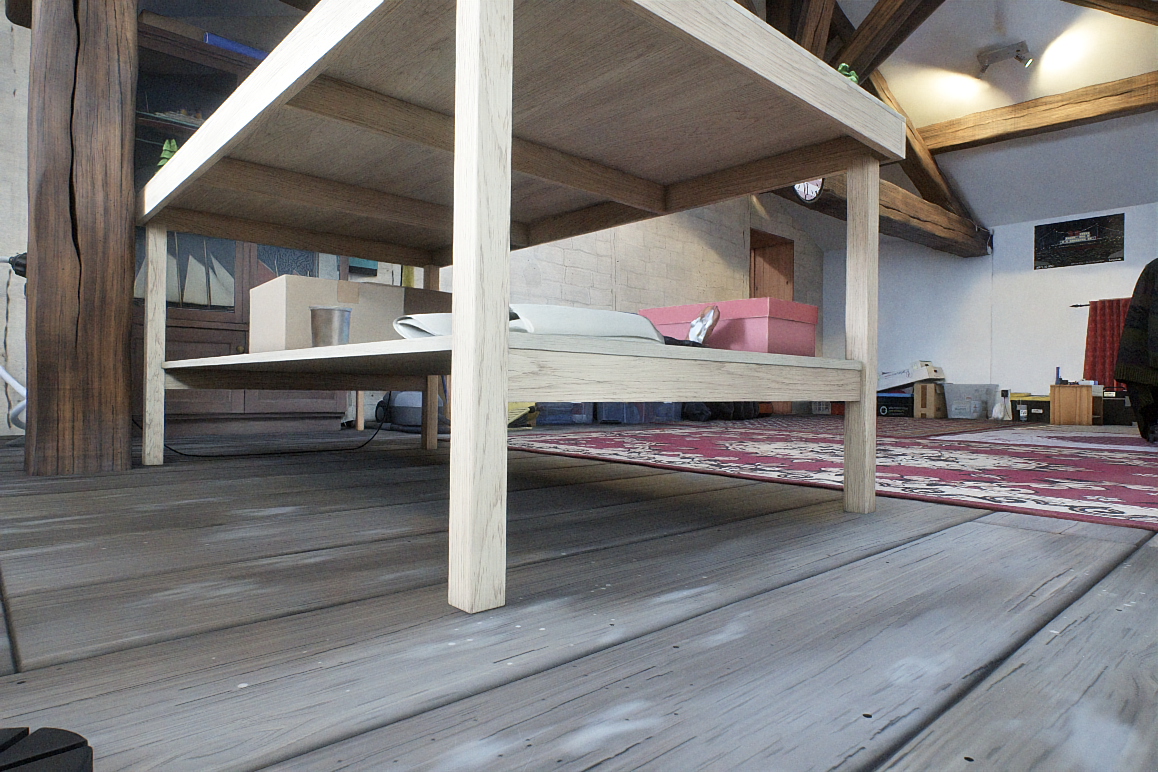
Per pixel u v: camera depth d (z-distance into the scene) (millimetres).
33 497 1379
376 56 1092
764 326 1236
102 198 1781
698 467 2018
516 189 1812
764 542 1060
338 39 908
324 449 2501
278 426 3345
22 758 315
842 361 1268
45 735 336
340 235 2385
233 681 538
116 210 1803
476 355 705
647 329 1087
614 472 1926
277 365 1527
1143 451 2813
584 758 432
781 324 1265
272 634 639
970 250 6306
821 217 7203
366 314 1588
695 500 1453
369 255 2458
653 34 1013
